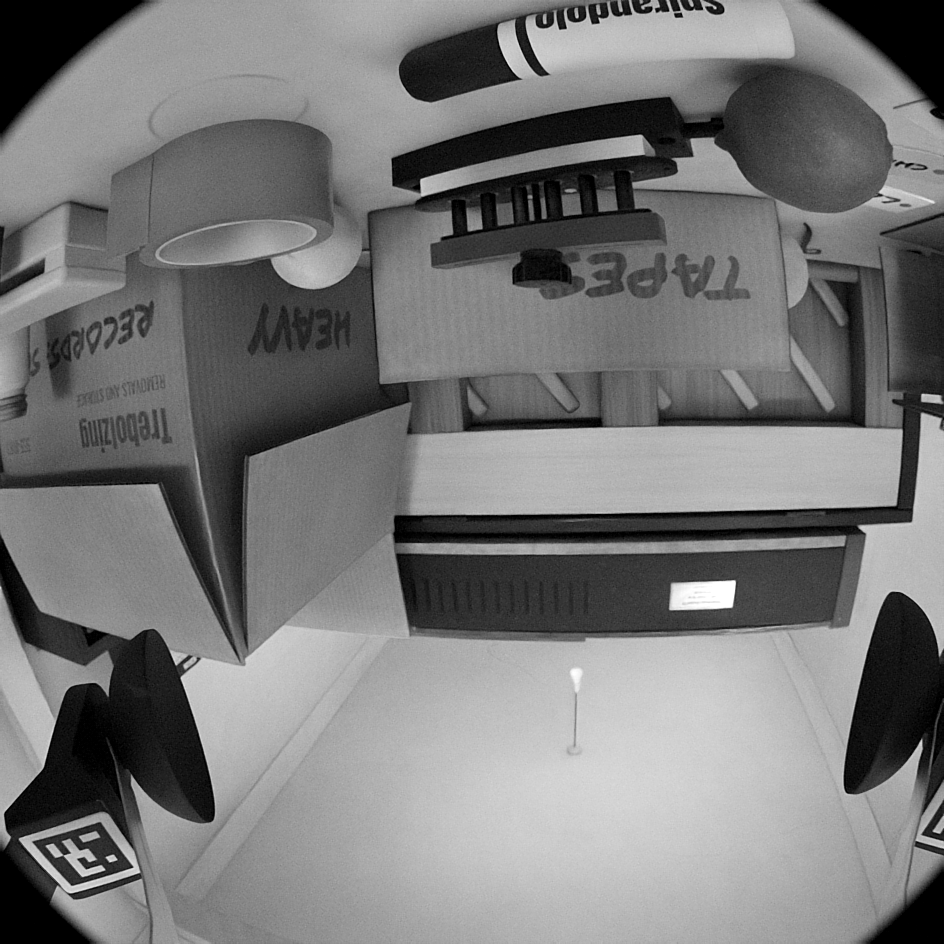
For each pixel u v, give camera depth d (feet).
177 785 0.223
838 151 0.386
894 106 0.401
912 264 1.118
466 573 2.474
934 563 5.242
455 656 12.925
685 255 1.092
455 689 11.536
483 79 0.438
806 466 2.103
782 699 9.526
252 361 1.322
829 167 0.406
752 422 2.218
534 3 0.359
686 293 1.116
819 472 2.095
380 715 10.669
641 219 0.677
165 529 1.076
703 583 2.265
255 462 1.148
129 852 0.179
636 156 0.635
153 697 0.313
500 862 6.696
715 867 5.878
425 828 7.493
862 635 7.376
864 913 3.920
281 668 9.380
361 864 6.666
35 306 0.704
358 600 2.447
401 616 2.421
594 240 0.721
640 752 8.882
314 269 0.945
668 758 8.581
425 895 6.078
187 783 0.293
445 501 2.478
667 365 1.169
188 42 0.320
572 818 7.495
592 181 0.710
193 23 0.289
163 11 0.248
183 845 5.802
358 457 1.725
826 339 2.094
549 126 0.675
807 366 2.102
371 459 1.842
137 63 0.319
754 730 8.812
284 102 0.533
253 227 0.839
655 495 2.282
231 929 4.306
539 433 2.314
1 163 0.363
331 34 0.387
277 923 5.284
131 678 0.238
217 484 1.201
